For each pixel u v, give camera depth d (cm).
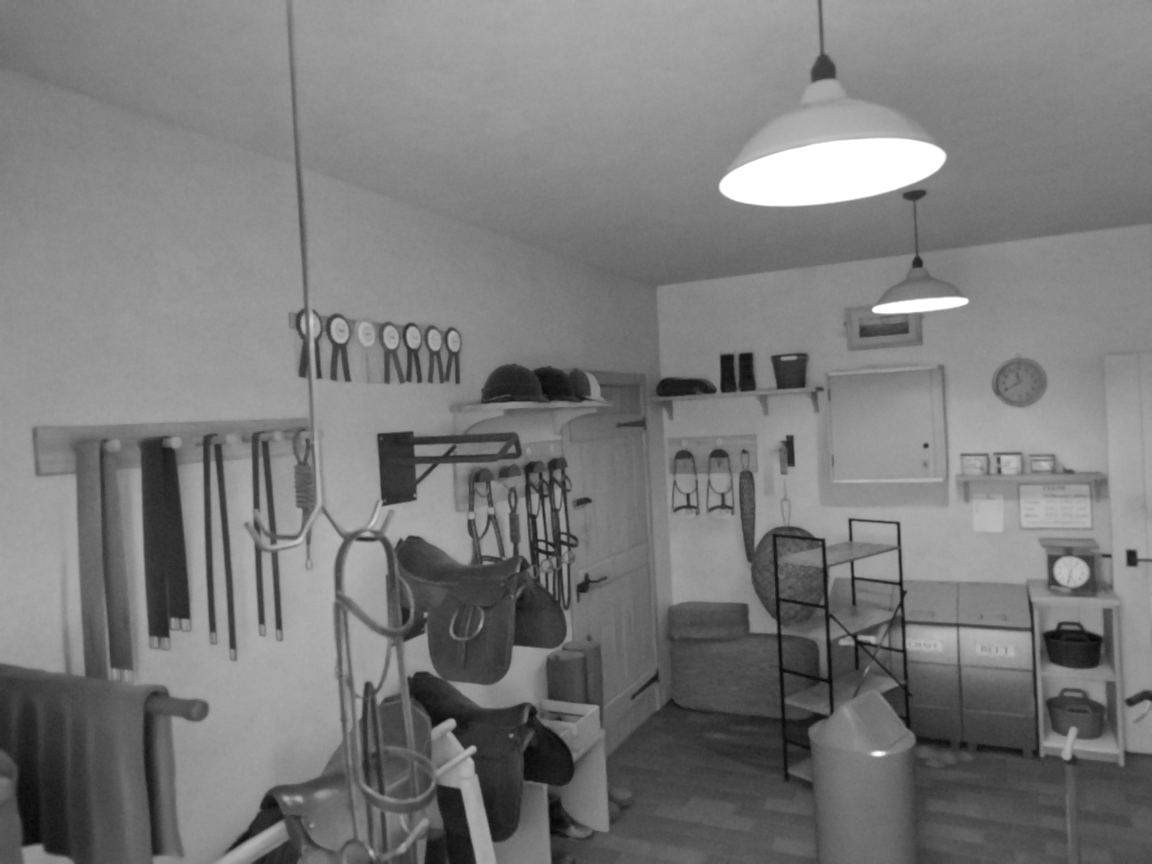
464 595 272.9
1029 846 336.2
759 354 516.0
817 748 271.0
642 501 507.1
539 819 317.8
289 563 249.8
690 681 505.8
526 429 382.4
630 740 468.1
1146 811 359.0
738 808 381.5
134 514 205.1
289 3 133.3
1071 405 442.8
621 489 478.8
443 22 172.1
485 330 354.3
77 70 185.1
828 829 268.2
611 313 476.4
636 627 490.3
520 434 377.3
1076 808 283.4
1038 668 417.3
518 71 198.2
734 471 523.6
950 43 195.6
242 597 233.6
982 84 222.4
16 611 179.4
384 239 296.3
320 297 266.3
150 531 200.9
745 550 518.0
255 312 242.1
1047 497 448.4
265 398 244.1
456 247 337.1
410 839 131.9
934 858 331.2
